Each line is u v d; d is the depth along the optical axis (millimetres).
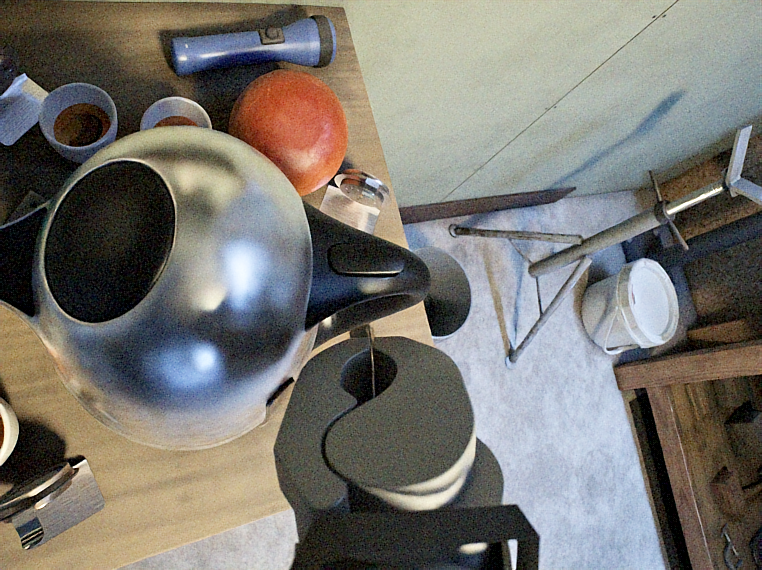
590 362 1761
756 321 1765
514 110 972
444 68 746
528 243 1775
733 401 1660
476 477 134
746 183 916
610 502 1638
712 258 2034
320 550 94
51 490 271
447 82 791
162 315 160
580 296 1823
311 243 214
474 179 1350
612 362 1812
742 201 1867
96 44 409
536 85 885
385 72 712
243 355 181
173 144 181
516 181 1487
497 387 1556
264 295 182
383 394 157
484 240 1688
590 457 1649
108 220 163
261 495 375
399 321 470
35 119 369
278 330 192
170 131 190
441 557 107
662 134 1415
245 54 441
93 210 165
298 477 117
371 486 114
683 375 1518
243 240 176
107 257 160
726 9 764
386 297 294
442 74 762
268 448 388
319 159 384
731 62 998
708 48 900
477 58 741
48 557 301
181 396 175
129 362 162
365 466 121
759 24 850
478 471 136
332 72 513
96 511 320
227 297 171
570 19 692
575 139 1249
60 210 170
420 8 588
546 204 1871
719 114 1365
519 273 1718
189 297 163
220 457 370
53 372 332
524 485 1504
